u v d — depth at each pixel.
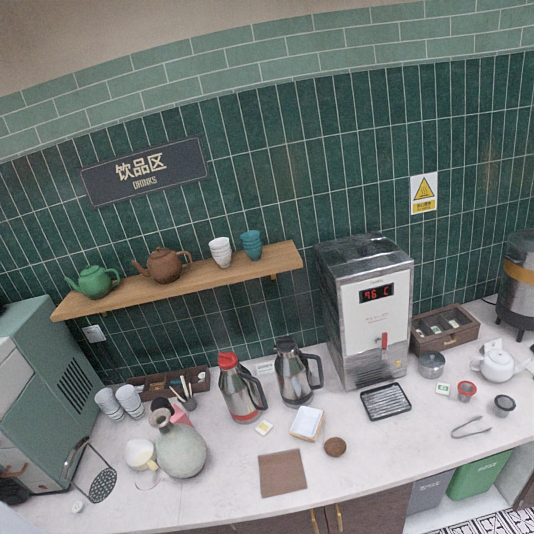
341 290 0.923
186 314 1.279
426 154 1.088
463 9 0.882
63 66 0.844
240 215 1.121
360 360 1.061
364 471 0.854
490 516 1.260
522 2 0.886
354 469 0.868
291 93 0.958
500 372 0.954
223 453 1.007
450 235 1.251
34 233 1.057
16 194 0.987
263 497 0.839
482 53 0.947
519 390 0.947
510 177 1.161
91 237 1.092
